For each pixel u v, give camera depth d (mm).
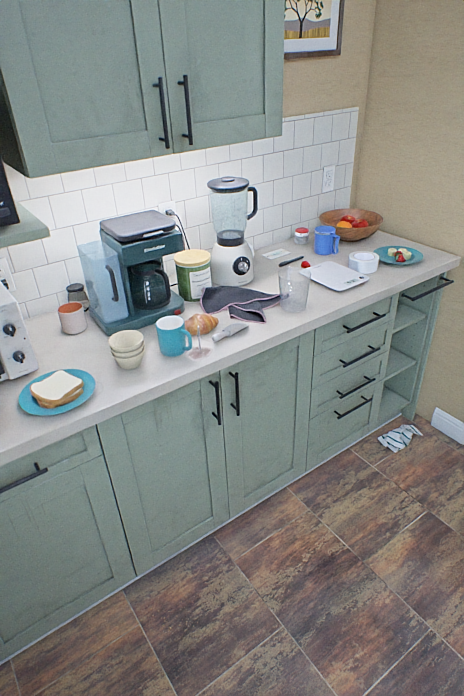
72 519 1365
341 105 2007
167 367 1334
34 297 1593
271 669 1491
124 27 1116
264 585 1722
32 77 1047
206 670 1496
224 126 1369
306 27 1738
